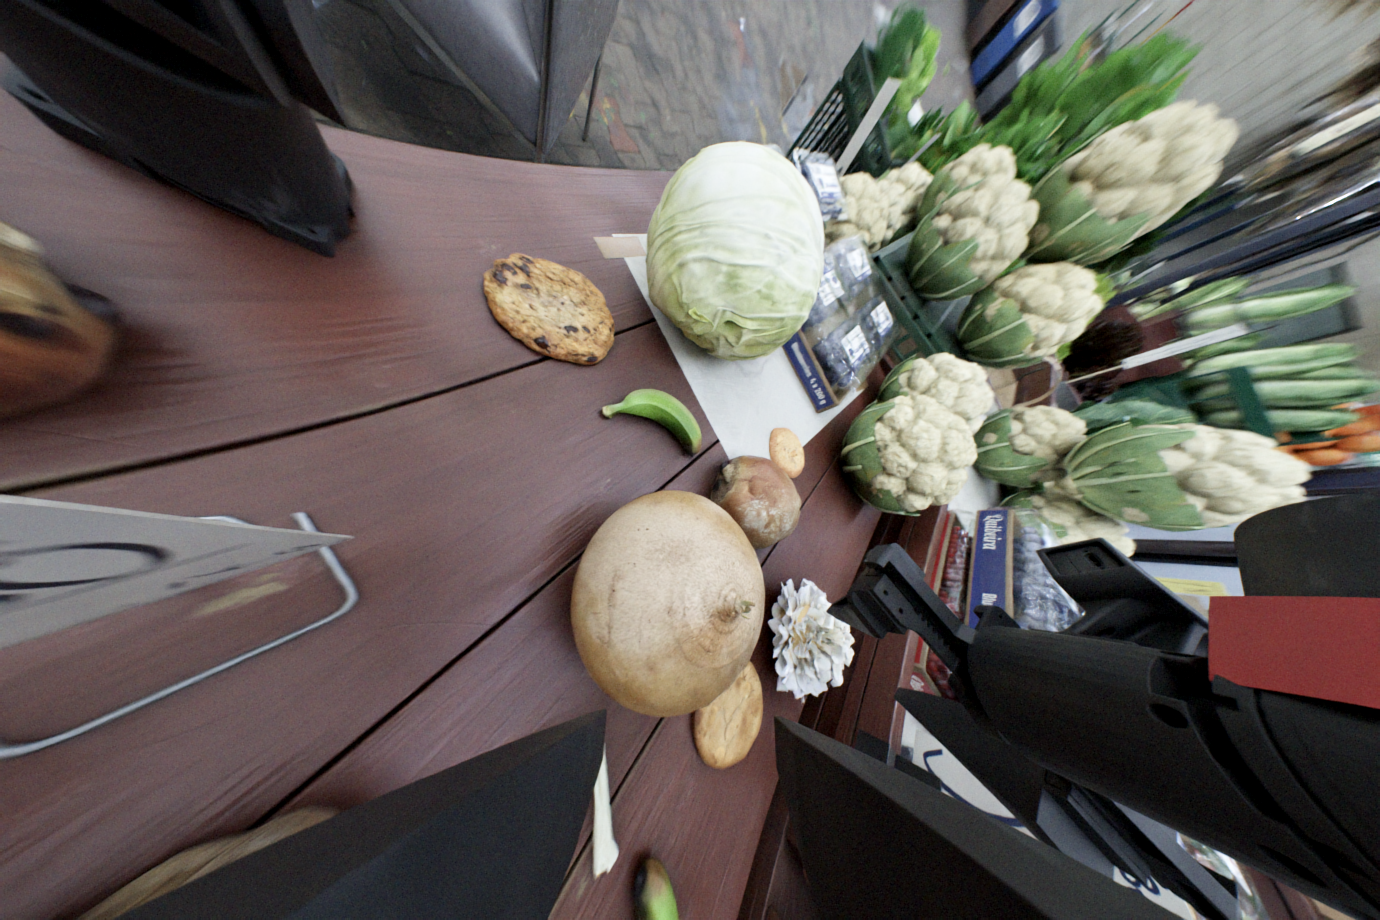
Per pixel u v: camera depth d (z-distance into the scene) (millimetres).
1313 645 122
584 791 65
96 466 146
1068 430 638
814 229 270
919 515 456
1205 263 1973
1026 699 154
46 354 135
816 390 452
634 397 265
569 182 291
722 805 262
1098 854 184
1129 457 546
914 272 617
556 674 210
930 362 532
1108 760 138
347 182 199
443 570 187
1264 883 1120
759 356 320
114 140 158
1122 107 1145
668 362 319
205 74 142
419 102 1050
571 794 59
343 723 161
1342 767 110
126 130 152
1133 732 132
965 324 625
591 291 271
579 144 1363
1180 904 209
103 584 90
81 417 147
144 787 141
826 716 343
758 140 2264
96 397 150
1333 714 115
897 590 189
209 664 148
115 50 134
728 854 258
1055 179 566
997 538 431
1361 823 109
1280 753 116
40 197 157
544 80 788
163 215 168
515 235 252
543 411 237
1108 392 1362
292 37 121
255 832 142
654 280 258
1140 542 2365
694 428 295
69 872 136
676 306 258
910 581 186
